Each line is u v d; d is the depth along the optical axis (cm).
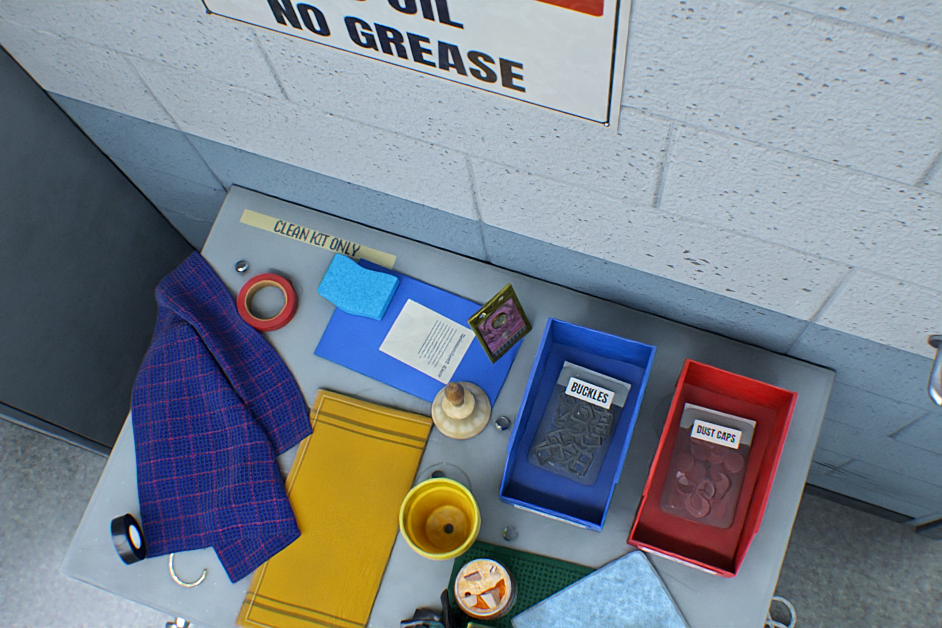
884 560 238.3
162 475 156.8
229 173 166.6
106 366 203.1
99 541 156.1
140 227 198.9
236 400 157.8
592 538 151.1
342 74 118.1
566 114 107.9
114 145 173.6
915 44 79.3
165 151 167.2
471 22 97.2
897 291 121.8
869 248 114.0
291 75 123.1
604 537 151.0
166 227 208.6
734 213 117.2
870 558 238.7
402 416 156.7
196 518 155.3
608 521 151.5
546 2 89.8
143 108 151.5
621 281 151.2
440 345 159.9
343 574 151.3
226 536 153.7
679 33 88.1
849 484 222.7
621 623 146.9
